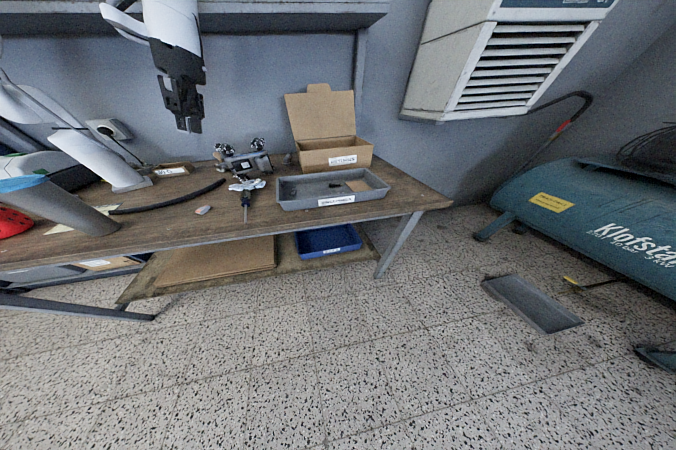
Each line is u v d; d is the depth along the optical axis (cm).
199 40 28.2
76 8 38.6
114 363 80.6
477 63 51.9
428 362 75.7
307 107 66.4
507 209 108.6
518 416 62.3
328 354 79.7
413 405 65.6
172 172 68.5
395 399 67.1
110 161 53.5
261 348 82.8
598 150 102.9
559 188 85.3
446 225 150.4
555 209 85.8
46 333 92.8
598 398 64.9
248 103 71.7
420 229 147.7
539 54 55.2
